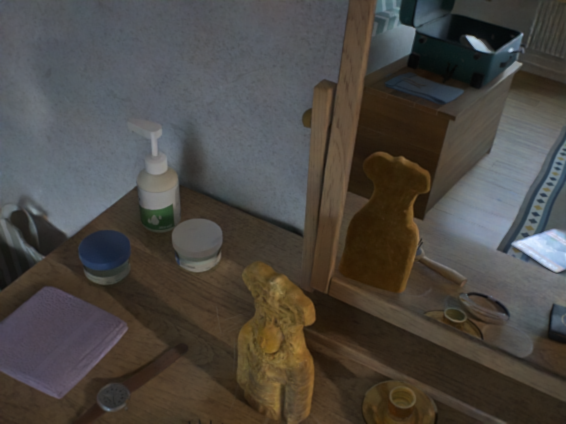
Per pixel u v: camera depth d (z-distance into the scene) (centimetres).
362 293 92.8
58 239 155.1
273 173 110.6
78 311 97.5
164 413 87.4
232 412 87.9
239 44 100.7
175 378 91.4
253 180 113.7
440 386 89.6
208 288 103.4
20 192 153.1
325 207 89.6
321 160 86.9
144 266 106.3
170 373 91.9
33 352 91.6
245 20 97.9
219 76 105.8
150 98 116.1
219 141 113.0
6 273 164.9
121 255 100.4
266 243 111.0
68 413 86.8
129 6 107.8
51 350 91.9
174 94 112.7
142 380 90.4
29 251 150.2
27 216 157.0
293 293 76.2
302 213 111.9
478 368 91.9
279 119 104.2
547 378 83.8
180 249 102.2
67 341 93.2
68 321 95.9
